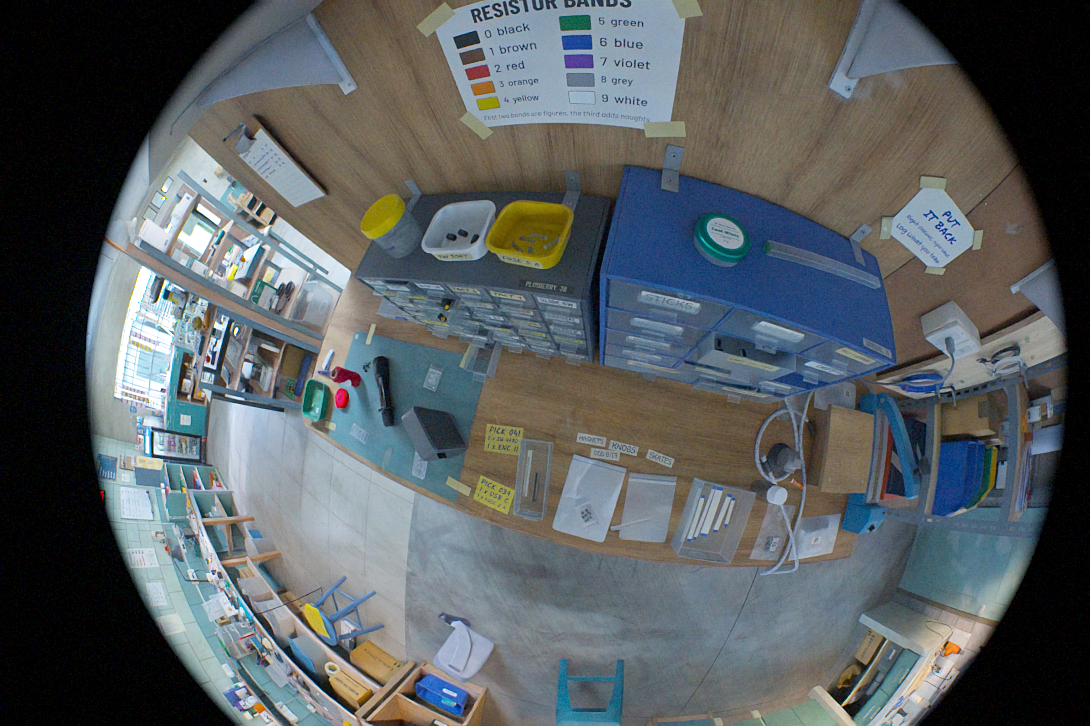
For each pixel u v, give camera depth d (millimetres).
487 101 186
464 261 297
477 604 1104
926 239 125
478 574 1148
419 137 230
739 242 195
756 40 72
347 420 538
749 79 111
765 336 259
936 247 119
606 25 98
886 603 706
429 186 323
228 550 824
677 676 897
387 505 1257
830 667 654
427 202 332
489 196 320
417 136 228
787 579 987
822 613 862
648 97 163
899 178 99
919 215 111
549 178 295
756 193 229
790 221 220
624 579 1101
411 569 1162
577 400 511
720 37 84
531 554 1163
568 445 494
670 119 180
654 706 832
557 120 207
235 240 720
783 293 202
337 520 1246
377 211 248
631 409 500
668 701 835
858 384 461
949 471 269
